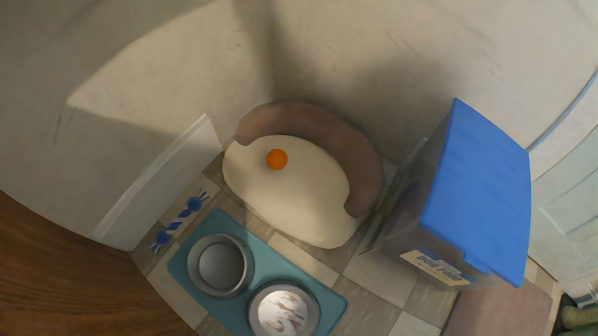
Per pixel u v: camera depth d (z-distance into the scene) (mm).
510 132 373
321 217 593
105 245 453
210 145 692
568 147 234
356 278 558
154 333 311
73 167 303
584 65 118
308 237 578
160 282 521
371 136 734
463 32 314
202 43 461
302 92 785
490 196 285
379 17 416
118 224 469
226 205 664
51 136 230
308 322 476
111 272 375
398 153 708
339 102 712
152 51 360
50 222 262
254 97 786
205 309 490
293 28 585
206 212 648
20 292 75
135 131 427
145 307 378
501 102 350
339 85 657
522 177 306
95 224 405
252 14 532
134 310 328
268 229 630
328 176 660
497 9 224
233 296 502
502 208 273
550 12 130
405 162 693
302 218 592
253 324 447
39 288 121
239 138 672
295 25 572
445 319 468
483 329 415
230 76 618
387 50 471
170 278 532
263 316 491
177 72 450
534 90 264
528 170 315
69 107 249
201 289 474
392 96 564
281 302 514
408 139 636
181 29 387
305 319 490
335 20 490
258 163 676
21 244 133
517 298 442
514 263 220
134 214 516
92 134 323
